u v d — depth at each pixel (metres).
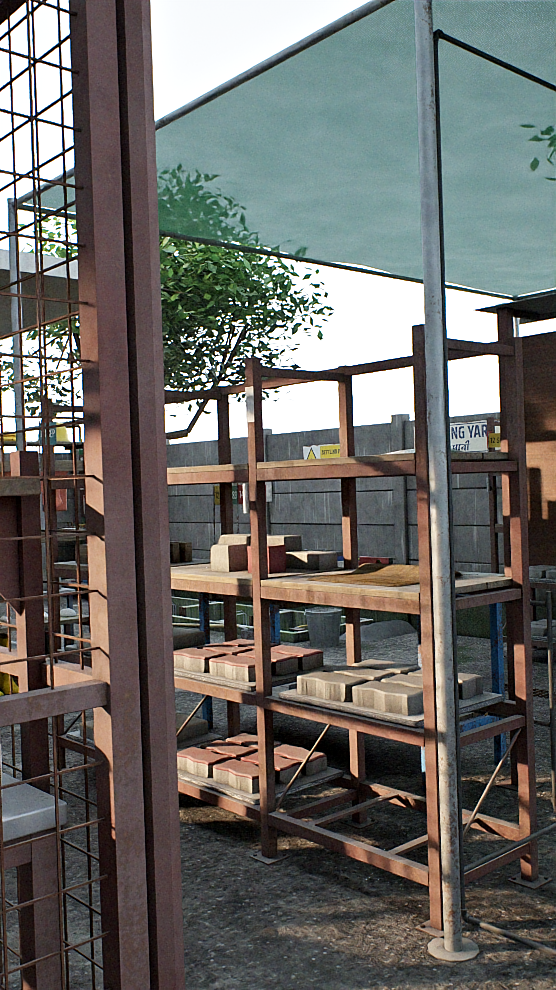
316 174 3.920
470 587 2.811
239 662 3.395
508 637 3.862
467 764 4.184
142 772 1.233
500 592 2.848
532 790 2.937
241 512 9.750
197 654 3.589
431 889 2.652
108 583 1.203
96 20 1.203
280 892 2.929
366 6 2.642
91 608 1.231
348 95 3.200
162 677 1.249
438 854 2.629
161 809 1.248
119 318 1.220
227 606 4.038
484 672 6.170
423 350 2.614
